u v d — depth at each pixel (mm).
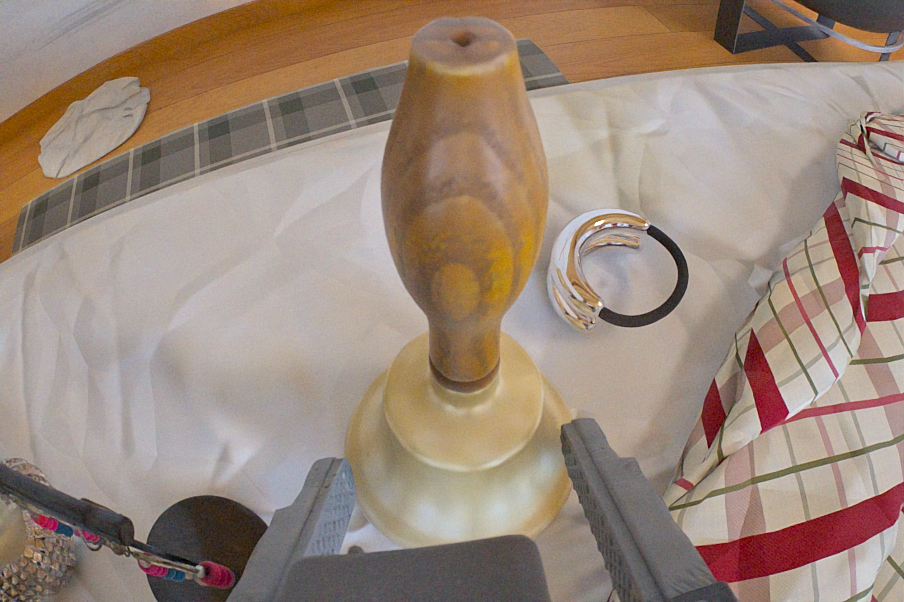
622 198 256
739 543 145
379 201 254
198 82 1210
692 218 251
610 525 112
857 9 844
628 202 255
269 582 108
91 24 1109
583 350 217
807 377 172
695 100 300
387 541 179
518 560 58
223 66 1239
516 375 150
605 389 208
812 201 258
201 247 243
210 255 240
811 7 952
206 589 163
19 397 202
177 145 1074
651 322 199
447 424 142
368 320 225
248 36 1312
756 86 315
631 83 316
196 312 226
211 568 110
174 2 1196
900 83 340
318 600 55
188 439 198
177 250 243
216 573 109
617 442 196
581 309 203
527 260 86
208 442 198
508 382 147
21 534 168
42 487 73
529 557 59
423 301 94
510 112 66
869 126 277
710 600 75
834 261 205
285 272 235
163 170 1034
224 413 204
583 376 211
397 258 89
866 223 206
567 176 263
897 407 159
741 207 254
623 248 232
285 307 227
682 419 199
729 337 217
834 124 296
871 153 253
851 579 126
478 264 80
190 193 270
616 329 222
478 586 55
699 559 90
